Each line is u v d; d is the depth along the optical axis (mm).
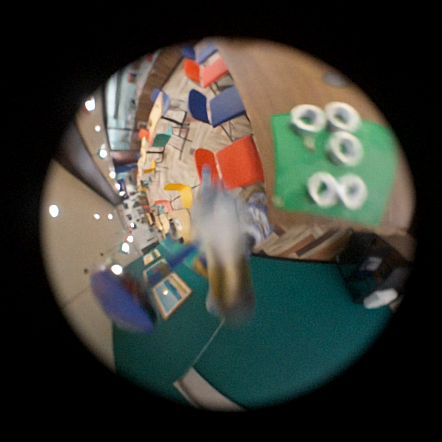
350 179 103
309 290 644
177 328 505
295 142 187
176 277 1360
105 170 1289
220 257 91
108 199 2187
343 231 612
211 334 479
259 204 503
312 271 856
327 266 777
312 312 403
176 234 114
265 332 423
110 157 1824
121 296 71
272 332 401
